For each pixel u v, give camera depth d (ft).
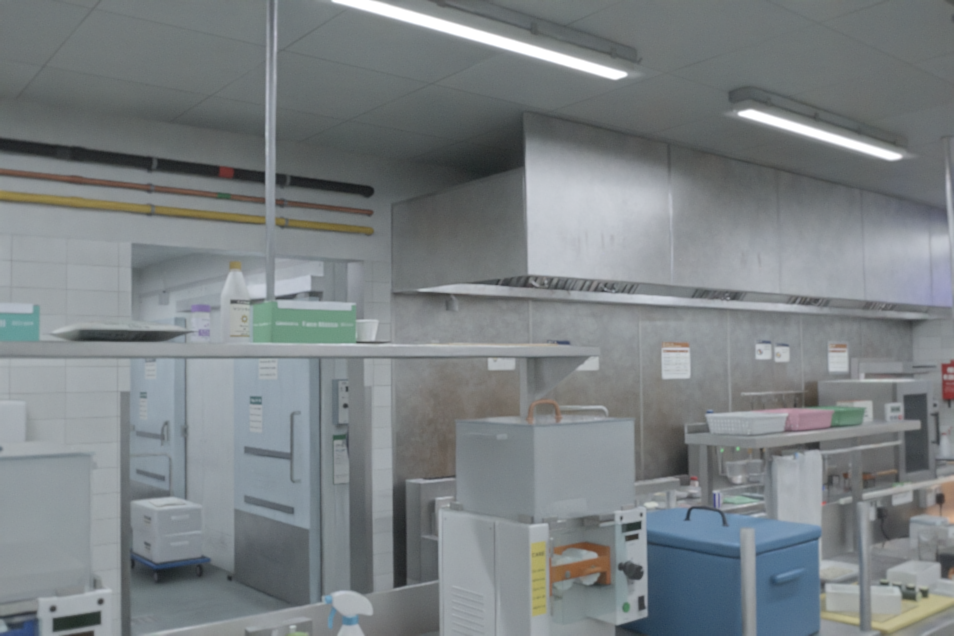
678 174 13.871
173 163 12.042
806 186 16.161
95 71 10.091
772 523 7.516
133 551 23.135
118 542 11.540
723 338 19.759
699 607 6.916
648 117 12.346
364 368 14.001
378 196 14.323
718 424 9.300
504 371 15.774
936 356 24.809
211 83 10.621
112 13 8.459
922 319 25.148
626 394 17.703
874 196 17.732
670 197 13.712
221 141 12.712
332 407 19.384
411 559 13.849
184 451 25.471
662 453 18.290
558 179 12.246
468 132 13.040
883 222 17.908
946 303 19.540
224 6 8.369
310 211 13.549
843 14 8.703
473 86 10.910
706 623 6.861
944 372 24.473
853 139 12.561
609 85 10.924
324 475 19.236
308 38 9.236
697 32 9.189
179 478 25.334
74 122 11.459
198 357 5.545
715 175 14.463
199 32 9.003
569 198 12.358
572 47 9.067
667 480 8.844
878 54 9.838
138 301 29.156
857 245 17.201
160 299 26.975
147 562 21.898
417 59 9.926
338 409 19.239
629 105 11.770
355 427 14.168
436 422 14.806
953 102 11.653
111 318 11.638
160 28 8.869
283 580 19.927
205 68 10.087
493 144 13.757
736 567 6.682
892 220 18.154
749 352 20.343
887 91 11.188
